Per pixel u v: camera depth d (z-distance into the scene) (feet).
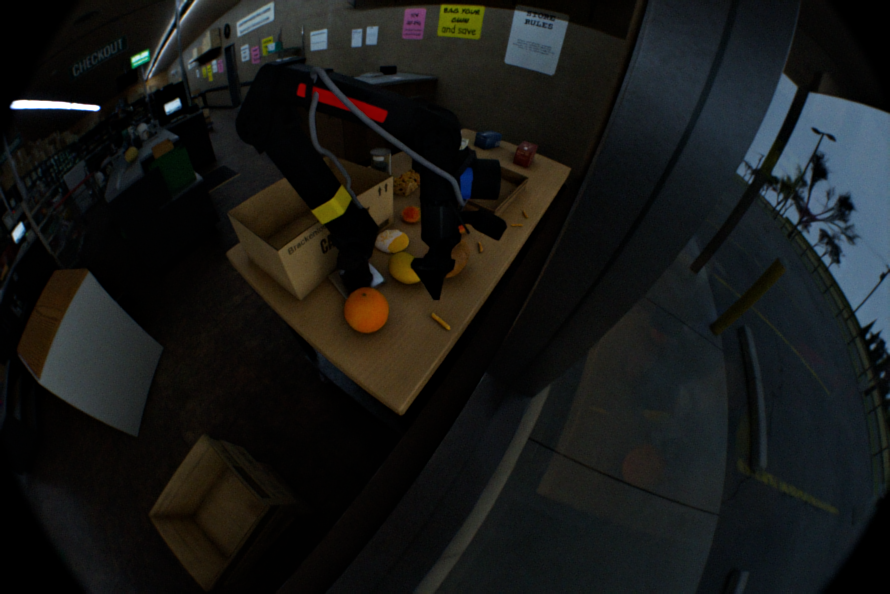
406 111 0.890
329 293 1.683
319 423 3.491
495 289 4.642
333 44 8.998
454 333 1.629
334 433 3.445
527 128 8.408
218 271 4.923
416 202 2.477
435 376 3.508
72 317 1.125
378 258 1.943
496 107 8.411
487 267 2.032
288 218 1.995
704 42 0.237
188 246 4.977
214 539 1.390
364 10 7.168
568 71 6.260
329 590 0.702
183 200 4.244
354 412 3.715
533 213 2.647
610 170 0.604
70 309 1.089
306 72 0.712
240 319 4.308
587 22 4.741
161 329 3.651
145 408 2.559
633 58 2.239
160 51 8.320
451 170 1.069
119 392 1.989
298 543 2.232
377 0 6.647
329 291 1.694
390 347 1.509
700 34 0.229
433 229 1.268
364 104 0.853
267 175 7.869
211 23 9.538
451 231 1.295
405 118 0.913
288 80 0.712
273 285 1.651
